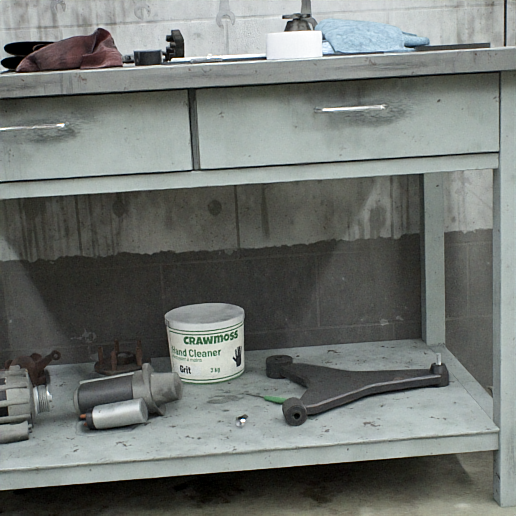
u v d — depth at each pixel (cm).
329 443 188.2
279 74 167.5
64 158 172.5
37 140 171.5
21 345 249.6
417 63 168.9
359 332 256.0
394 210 249.9
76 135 171.8
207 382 225.1
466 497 198.8
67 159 172.6
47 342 249.9
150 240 246.5
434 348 245.2
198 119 172.9
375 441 188.9
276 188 246.3
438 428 192.4
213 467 188.0
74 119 171.2
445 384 215.4
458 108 176.2
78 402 203.5
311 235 249.6
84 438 196.9
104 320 249.9
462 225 252.2
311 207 248.0
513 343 186.5
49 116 170.8
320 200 247.8
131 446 191.6
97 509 202.2
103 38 176.3
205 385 224.9
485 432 190.3
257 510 197.9
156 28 235.8
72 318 249.1
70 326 249.5
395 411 202.6
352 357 239.6
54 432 201.0
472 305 256.9
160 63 184.7
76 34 234.6
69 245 245.2
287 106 173.7
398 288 254.4
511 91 176.3
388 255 252.3
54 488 213.3
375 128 175.8
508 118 177.3
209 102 172.5
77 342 250.6
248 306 252.2
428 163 178.9
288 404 198.1
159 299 249.9
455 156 179.0
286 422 199.7
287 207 247.6
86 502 205.7
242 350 229.9
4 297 246.6
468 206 251.2
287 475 213.6
